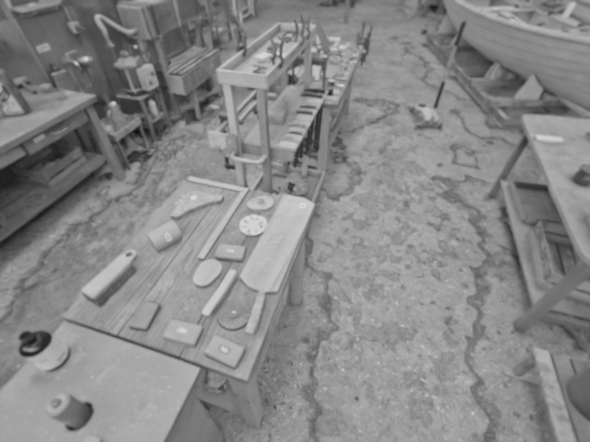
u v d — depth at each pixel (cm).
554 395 144.3
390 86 465.9
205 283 118.9
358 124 382.8
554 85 339.2
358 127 378.3
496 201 280.7
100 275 116.0
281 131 179.7
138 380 92.6
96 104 323.3
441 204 280.3
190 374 93.7
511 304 208.2
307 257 238.4
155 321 110.1
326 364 182.2
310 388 173.1
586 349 189.1
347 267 231.6
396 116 398.8
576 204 167.3
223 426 159.9
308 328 197.3
